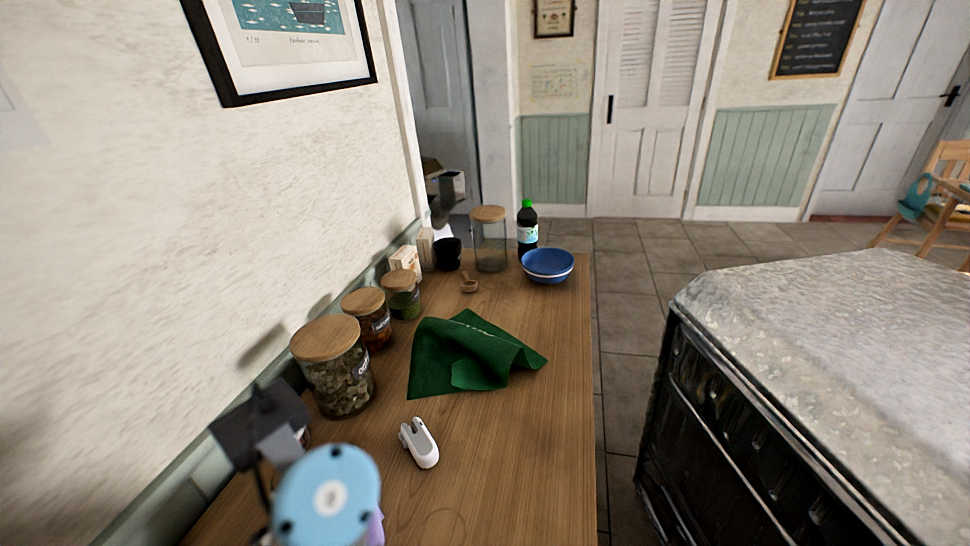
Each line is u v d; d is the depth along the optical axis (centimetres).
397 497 55.1
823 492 60.7
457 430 64.4
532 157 352.0
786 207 329.1
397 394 72.2
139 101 46.4
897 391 58.7
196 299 54.6
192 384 54.6
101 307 43.6
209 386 57.2
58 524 40.8
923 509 48.1
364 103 94.7
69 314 40.8
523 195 372.9
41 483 39.3
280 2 66.2
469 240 340.3
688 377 95.4
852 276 87.1
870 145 308.5
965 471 47.7
